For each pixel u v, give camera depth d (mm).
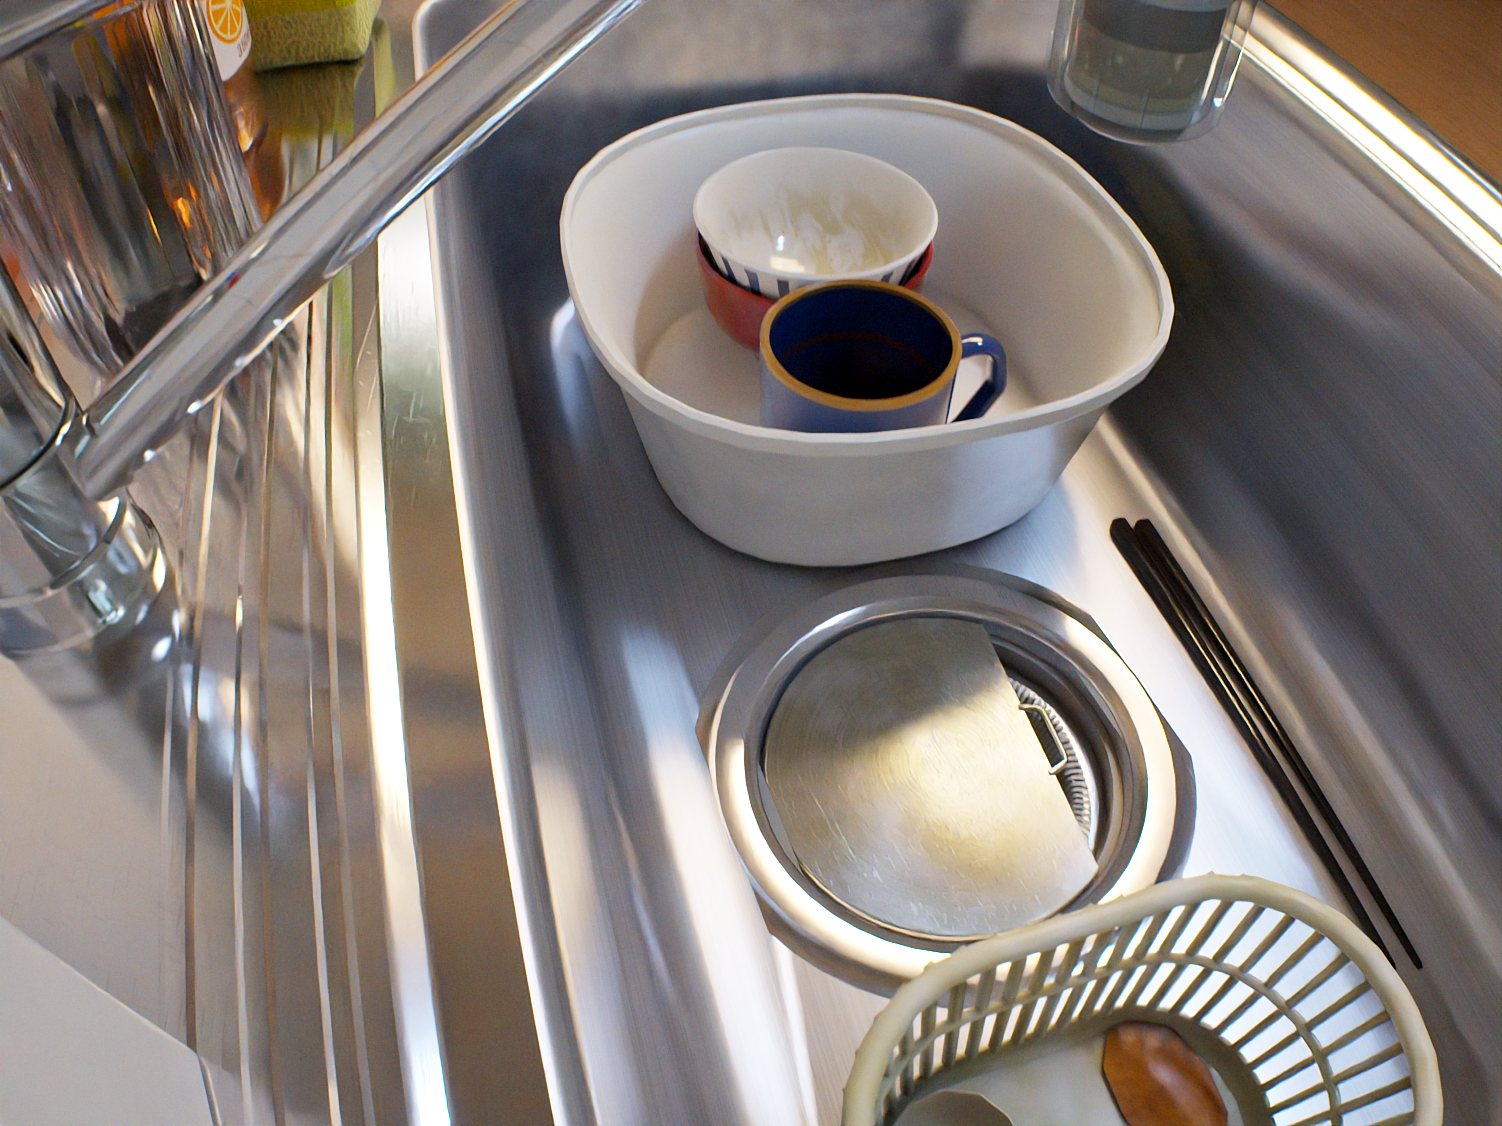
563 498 489
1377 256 377
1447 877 371
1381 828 392
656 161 524
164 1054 148
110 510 212
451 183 380
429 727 211
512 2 165
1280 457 451
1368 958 270
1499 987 345
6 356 175
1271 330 443
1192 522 493
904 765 423
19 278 305
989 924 381
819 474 406
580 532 480
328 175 177
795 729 432
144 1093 135
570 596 444
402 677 218
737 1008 352
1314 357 420
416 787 202
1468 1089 327
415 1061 167
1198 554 484
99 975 171
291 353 279
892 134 553
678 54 525
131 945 175
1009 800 413
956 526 463
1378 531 400
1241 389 469
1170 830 399
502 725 213
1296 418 437
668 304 567
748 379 551
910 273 509
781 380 421
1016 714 438
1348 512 415
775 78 548
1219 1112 325
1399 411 380
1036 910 384
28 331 182
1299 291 422
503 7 167
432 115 171
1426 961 359
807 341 477
